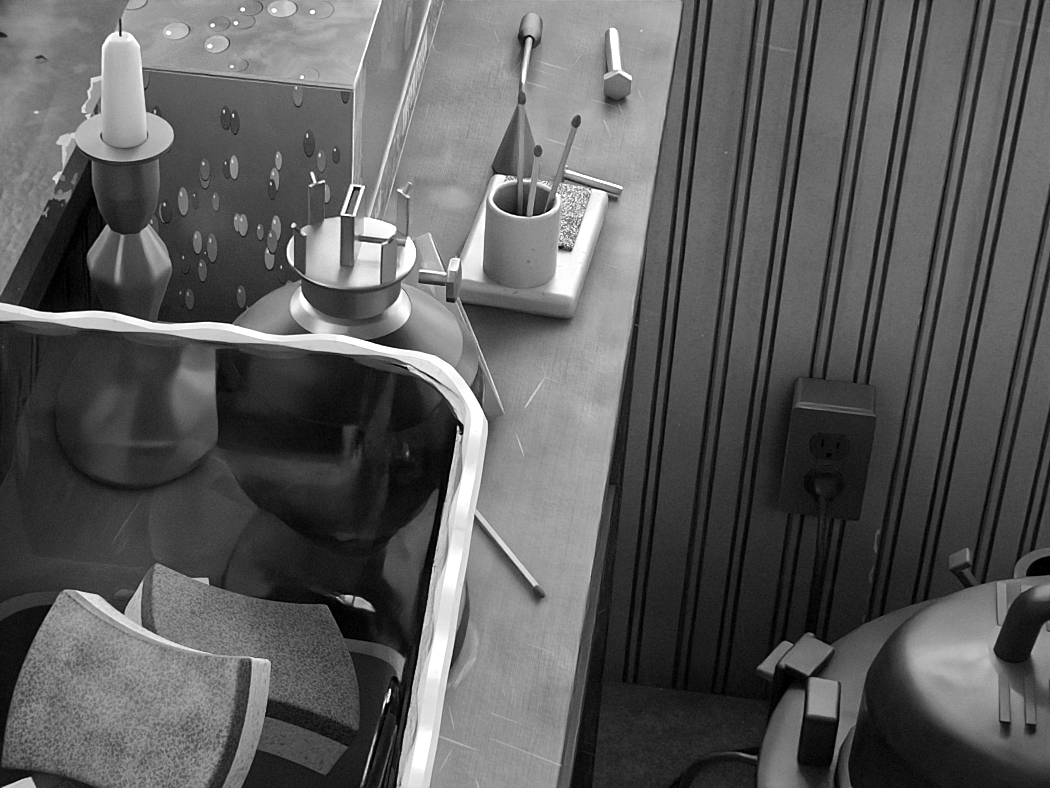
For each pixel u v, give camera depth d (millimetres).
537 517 1356
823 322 2213
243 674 964
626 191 1607
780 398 2264
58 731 982
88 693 980
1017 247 2146
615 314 1503
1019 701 1680
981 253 2156
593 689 2148
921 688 1699
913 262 2166
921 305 2191
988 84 2062
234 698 961
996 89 2064
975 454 2274
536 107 1680
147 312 1296
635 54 1741
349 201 1143
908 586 2369
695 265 2195
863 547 2348
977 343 2206
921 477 2295
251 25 1410
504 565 1324
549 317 1497
